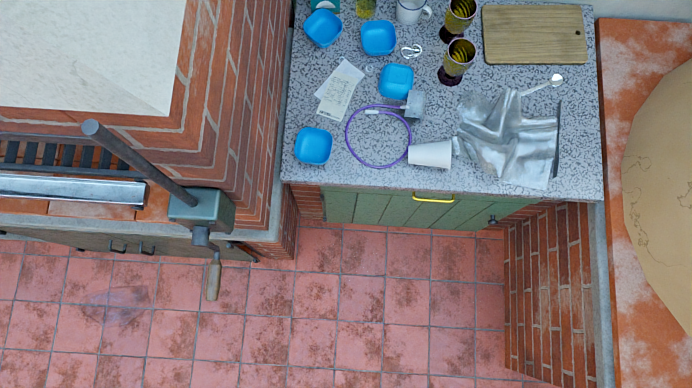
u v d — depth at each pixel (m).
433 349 2.026
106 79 0.480
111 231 1.317
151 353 2.004
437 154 1.251
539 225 1.756
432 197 1.520
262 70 1.054
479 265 2.107
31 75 0.481
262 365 2.002
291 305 2.057
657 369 1.236
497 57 1.369
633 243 1.303
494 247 2.126
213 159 0.705
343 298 2.066
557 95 1.366
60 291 2.053
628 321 1.261
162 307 2.046
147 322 2.031
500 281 2.093
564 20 1.398
